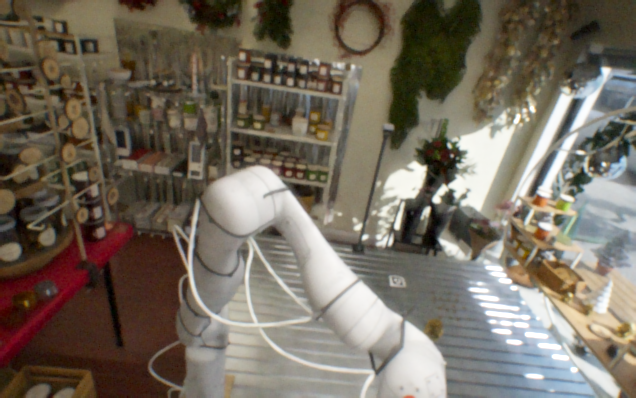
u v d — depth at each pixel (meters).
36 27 2.093
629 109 1.379
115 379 1.667
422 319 1.234
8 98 0.943
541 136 2.490
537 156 2.553
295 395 0.907
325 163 2.760
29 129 2.293
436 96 2.370
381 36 2.289
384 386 0.359
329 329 1.128
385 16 2.219
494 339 1.198
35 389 1.468
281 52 2.380
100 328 1.911
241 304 1.169
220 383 0.811
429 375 0.344
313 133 2.373
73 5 2.280
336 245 1.586
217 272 0.501
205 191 0.431
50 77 1.000
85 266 1.337
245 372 0.951
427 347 0.395
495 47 2.303
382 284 1.379
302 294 1.258
